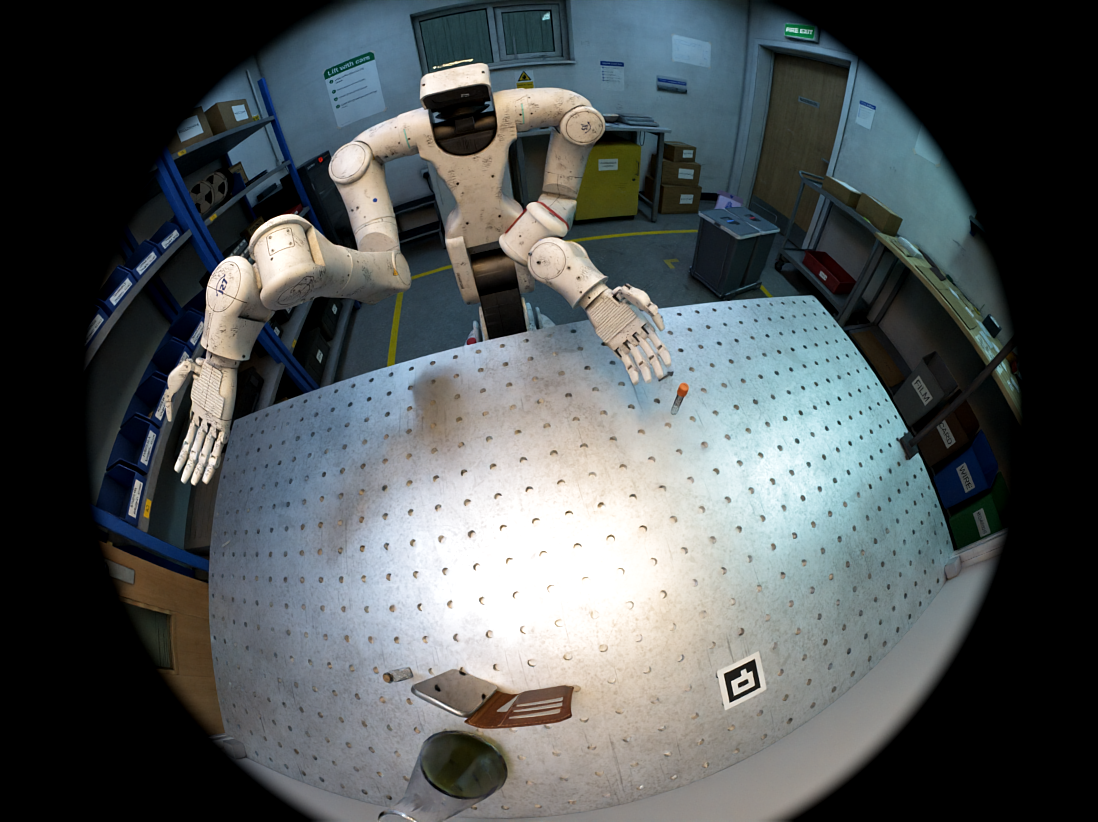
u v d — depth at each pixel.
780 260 2.028
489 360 0.670
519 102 0.422
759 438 0.533
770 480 0.498
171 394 0.217
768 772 0.175
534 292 2.012
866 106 0.727
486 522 0.494
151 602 0.284
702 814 0.147
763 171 2.301
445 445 0.571
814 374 0.601
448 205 2.004
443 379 0.652
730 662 0.341
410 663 0.371
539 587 0.437
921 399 0.992
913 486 0.419
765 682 0.309
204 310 0.721
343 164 0.414
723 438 0.540
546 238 0.471
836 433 0.519
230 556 0.445
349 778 0.225
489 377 0.646
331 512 0.509
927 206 0.745
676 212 2.620
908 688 0.136
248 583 0.418
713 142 2.270
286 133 1.315
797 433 0.530
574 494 0.511
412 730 0.305
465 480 0.534
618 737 0.299
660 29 1.238
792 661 0.317
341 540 0.480
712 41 1.273
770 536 0.438
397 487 0.532
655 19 1.150
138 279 0.330
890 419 0.516
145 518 0.327
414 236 2.286
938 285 0.702
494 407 0.607
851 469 0.473
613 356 0.653
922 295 1.082
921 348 1.213
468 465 0.548
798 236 2.283
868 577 0.361
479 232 0.687
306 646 0.367
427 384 0.649
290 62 0.801
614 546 0.462
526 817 0.215
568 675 0.362
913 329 1.250
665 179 2.348
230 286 0.223
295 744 0.241
